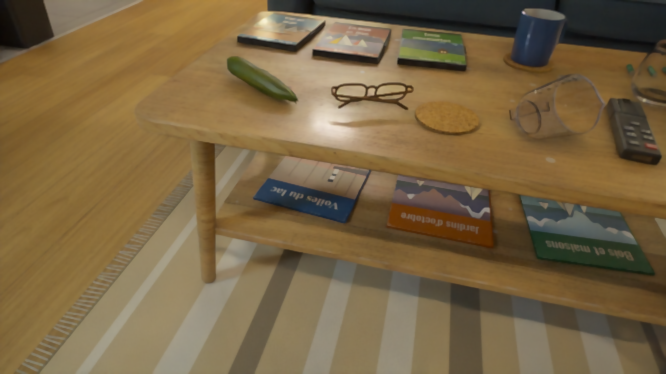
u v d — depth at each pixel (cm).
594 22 142.9
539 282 78.3
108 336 82.6
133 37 212.7
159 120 65.1
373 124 66.6
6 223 106.5
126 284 92.5
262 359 80.1
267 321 86.7
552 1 145.6
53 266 96.4
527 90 79.0
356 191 96.4
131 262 97.4
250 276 95.6
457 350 83.3
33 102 156.0
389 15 161.6
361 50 87.8
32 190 116.9
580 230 89.1
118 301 89.0
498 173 57.5
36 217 108.6
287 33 94.2
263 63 84.0
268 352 81.3
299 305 90.0
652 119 71.8
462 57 87.0
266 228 86.6
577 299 75.6
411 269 80.0
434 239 86.1
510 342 85.1
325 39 92.1
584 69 88.4
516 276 79.2
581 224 90.6
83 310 87.6
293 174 100.5
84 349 80.3
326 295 92.4
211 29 226.8
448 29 157.0
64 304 88.6
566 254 83.4
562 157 61.3
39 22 198.6
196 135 64.8
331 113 68.9
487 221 90.1
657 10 137.4
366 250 82.9
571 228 89.5
